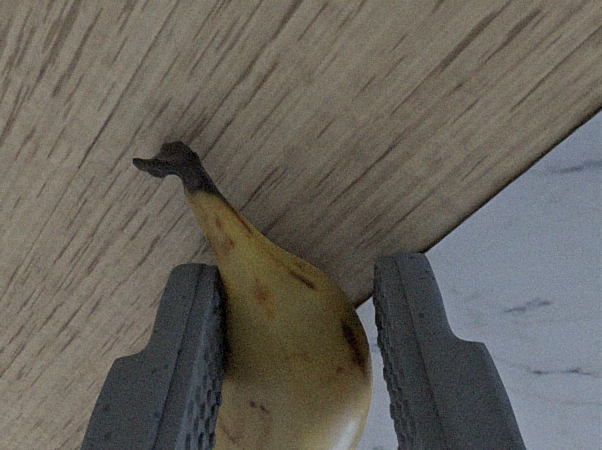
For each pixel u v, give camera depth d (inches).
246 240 3.63
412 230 4.21
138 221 4.37
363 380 3.72
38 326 5.23
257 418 3.66
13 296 5.01
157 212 4.30
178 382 2.92
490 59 3.39
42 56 3.61
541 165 3.75
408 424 2.69
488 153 3.77
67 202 4.32
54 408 6.02
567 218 3.99
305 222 4.25
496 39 3.32
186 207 4.25
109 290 4.86
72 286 4.87
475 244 4.19
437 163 3.85
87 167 4.10
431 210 4.09
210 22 3.39
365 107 3.65
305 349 3.44
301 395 3.47
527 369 4.98
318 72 3.53
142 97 3.73
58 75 3.68
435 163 3.85
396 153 3.83
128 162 4.05
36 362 5.56
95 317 5.09
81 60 3.61
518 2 3.18
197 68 3.58
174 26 3.43
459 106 3.59
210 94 3.68
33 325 5.23
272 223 4.28
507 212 4.00
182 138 3.89
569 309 4.51
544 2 3.17
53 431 6.30
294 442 3.62
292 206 4.17
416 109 3.63
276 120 3.75
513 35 3.30
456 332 4.77
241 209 4.22
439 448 2.46
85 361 5.49
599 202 3.88
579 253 4.16
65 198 4.29
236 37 3.44
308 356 3.44
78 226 4.45
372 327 4.82
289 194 4.11
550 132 3.65
